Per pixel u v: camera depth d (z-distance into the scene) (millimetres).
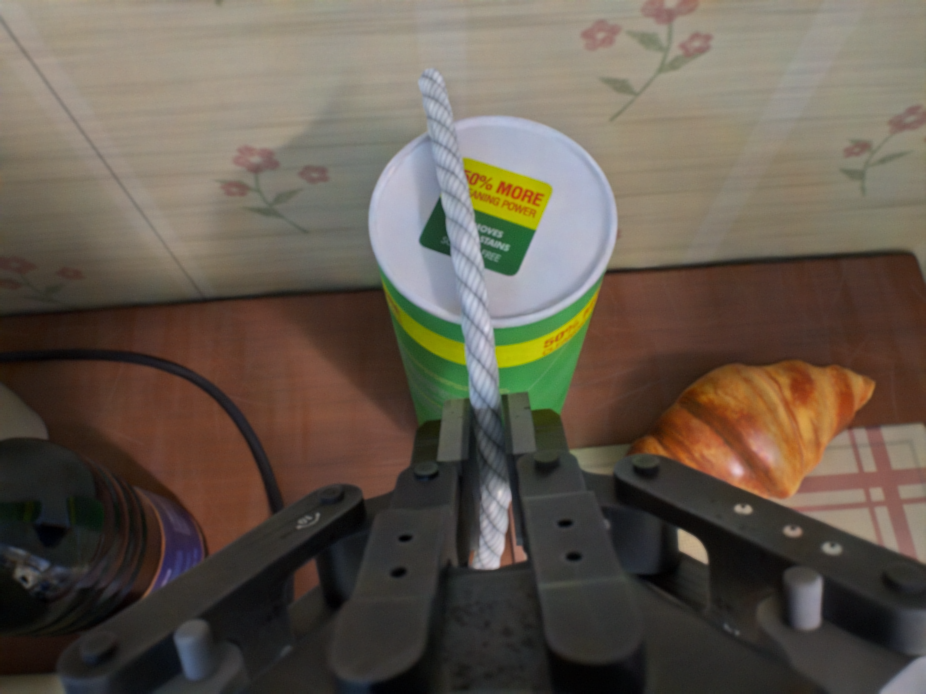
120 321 382
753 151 310
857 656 97
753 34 248
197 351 376
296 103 263
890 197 352
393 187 204
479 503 176
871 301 384
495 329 187
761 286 388
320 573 142
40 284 368
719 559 119
